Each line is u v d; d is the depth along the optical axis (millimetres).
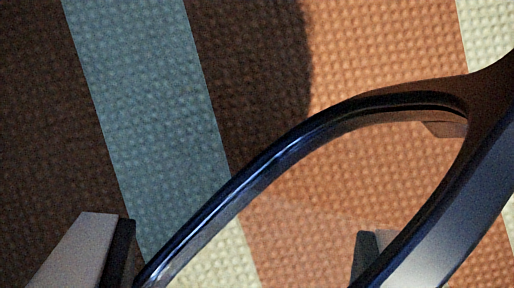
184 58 119
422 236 75
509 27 122
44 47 117
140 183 122
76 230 96
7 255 123
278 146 119
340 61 121
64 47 117
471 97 85
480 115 81
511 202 128
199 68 120
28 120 119
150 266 121
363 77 122
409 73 122
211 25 118
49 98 119
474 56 123
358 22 120
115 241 96
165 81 119
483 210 77
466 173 76
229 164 123
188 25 118
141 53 118
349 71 122
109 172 122
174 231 124
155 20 118
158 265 121
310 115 122
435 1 120
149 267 121
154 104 120
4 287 124
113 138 121
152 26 118
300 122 118
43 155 120
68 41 117
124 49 118
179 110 121
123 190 122
